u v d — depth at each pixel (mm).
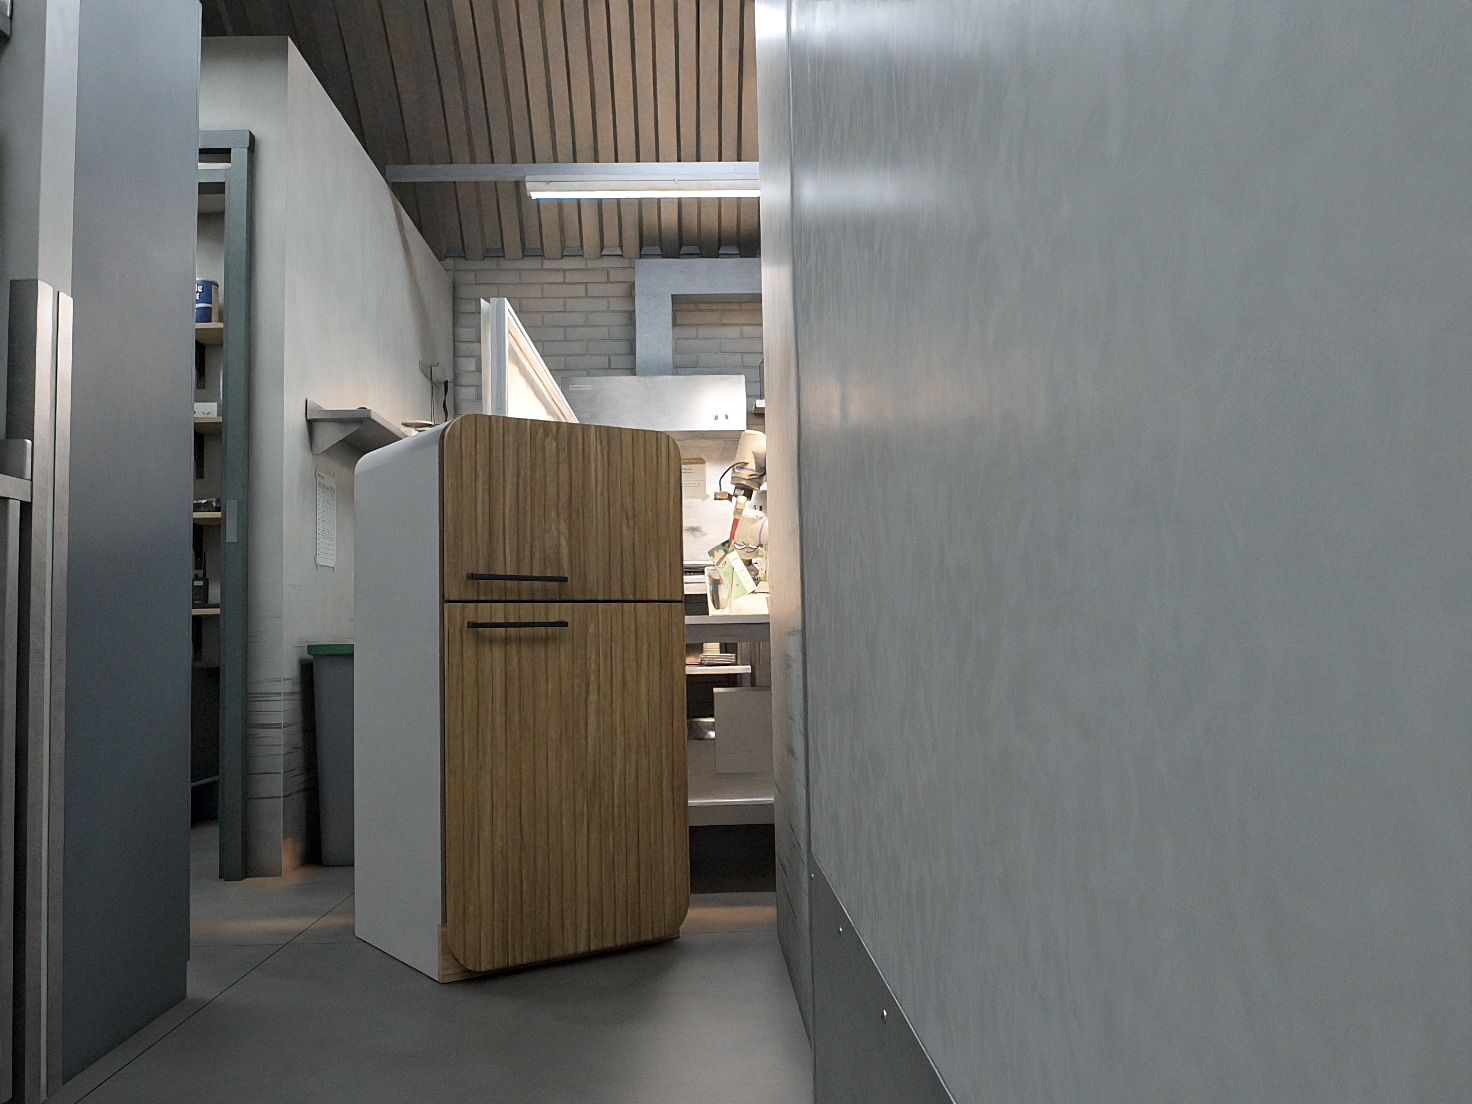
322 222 3973
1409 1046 180
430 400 5622
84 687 1918
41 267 1799
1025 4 371
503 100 5720
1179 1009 267
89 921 1914
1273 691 222
